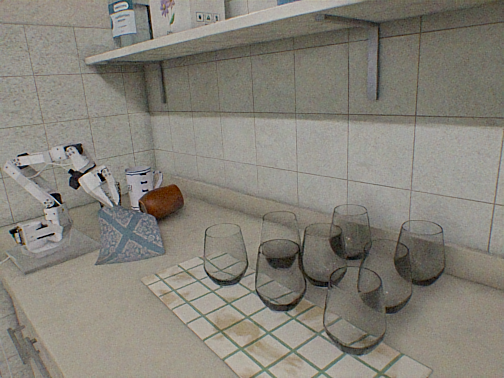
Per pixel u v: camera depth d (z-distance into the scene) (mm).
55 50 1154
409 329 556
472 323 559
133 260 842
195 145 1250
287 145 950
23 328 1080
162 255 862
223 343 548
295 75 878
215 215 1107
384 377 465
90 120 1269
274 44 901
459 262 679
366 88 755
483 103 609
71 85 1206
